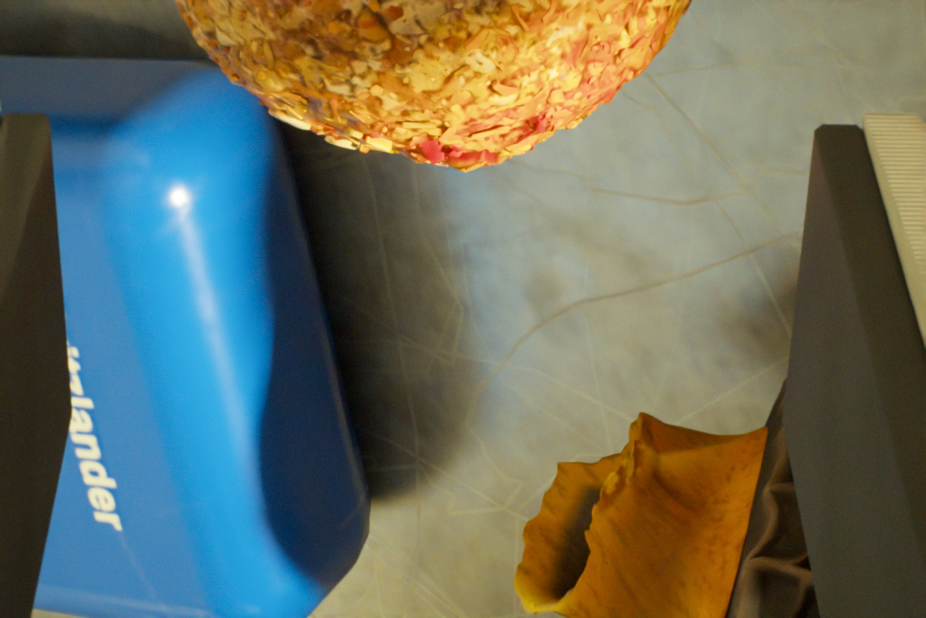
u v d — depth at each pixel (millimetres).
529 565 163
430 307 179
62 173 166
